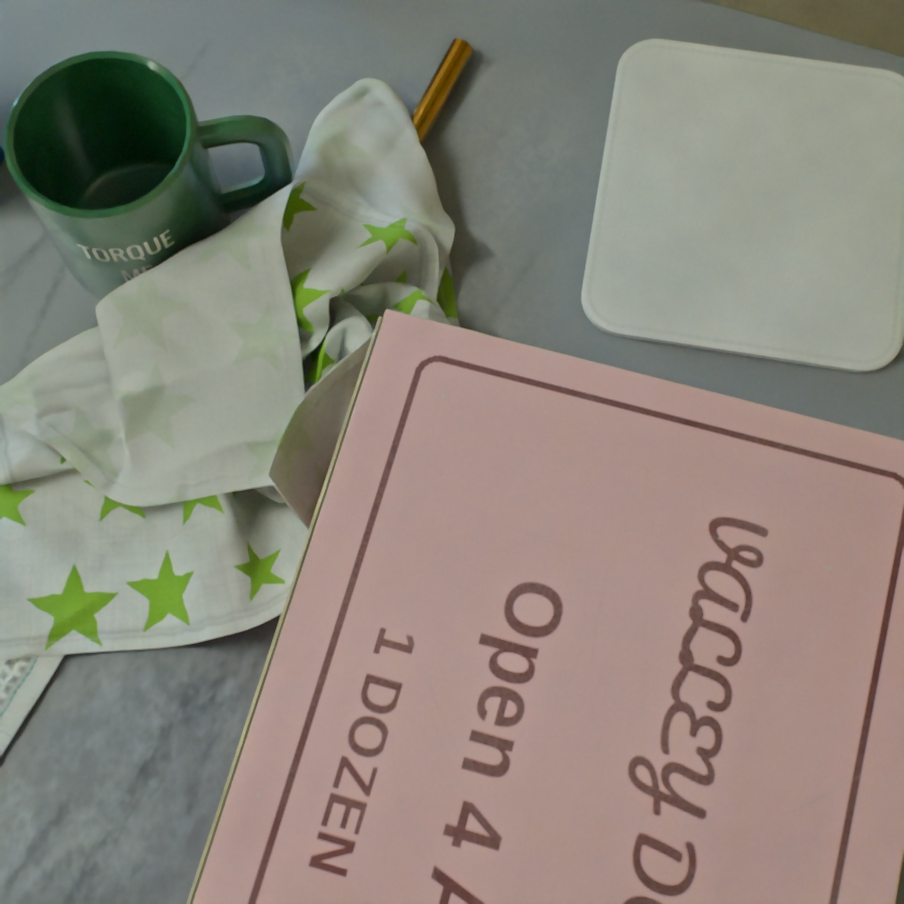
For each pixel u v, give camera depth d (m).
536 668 0.542
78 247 0.620
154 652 0.624
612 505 0.563
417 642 0.547
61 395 0.647
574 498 0.564
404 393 0.581
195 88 0.718
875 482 0.564
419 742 0.534
